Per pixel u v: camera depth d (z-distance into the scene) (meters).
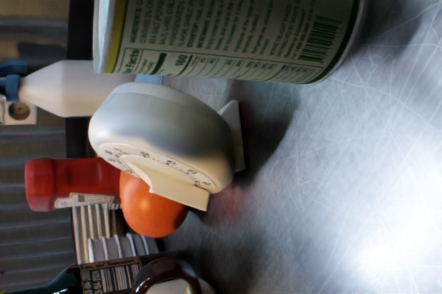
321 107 0.177
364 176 0.157
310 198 0.187
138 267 0.337
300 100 0.191
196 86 0.311
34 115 0.515
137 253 0.413
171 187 0.225
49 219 0.768
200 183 0.230
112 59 0.110
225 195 0.269
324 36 0.148
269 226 0.220
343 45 0.157
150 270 0.233
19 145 0.594
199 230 0.319
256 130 0.228
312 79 0.172
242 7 0.120
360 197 0.159
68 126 0.622
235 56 0.134
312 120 0.183
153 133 0.181
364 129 0.156
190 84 0.324
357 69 0.157
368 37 0.151
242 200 0.247
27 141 0.603
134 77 0.500
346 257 0.168
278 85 0.206
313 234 0.186
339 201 0.170
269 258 0.223
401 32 0.138
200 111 0.203
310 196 0.187
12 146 0.585
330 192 0.175
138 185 0.282
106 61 0.110
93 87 0.452
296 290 0.201
